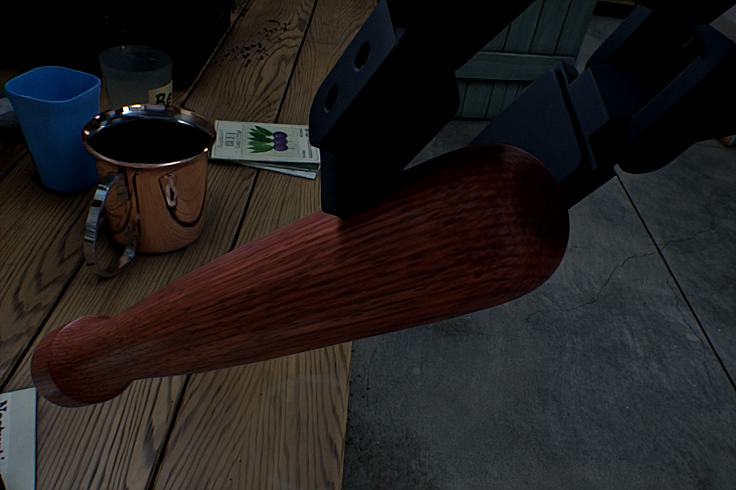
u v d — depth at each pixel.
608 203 2.247
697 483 1.341
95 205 0.438
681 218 2.238
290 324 0.147
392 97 0.112
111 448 0.377
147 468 0.370
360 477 1.237
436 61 0.100
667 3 0.084
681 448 1.411
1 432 0.370
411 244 0.116
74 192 0.573
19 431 0.373
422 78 0.107
